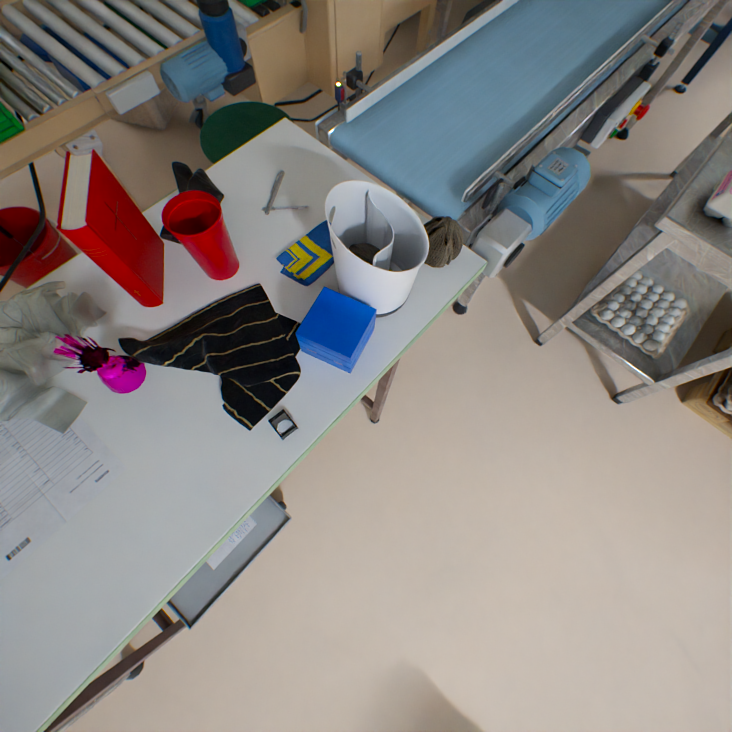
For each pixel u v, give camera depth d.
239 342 0.647
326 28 1.318
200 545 0.558
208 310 0.690
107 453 0.596
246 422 0.609
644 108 0.996
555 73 0.960
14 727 0.475
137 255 0.621
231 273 0.711
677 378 1.266
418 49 2.042
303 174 0.821
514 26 1.021
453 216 0.785
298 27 1.371
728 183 0.867
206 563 1.156
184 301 0.698
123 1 1.264
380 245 0.650
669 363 1.380
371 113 0.871
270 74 1.411
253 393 0.630
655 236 0.994
